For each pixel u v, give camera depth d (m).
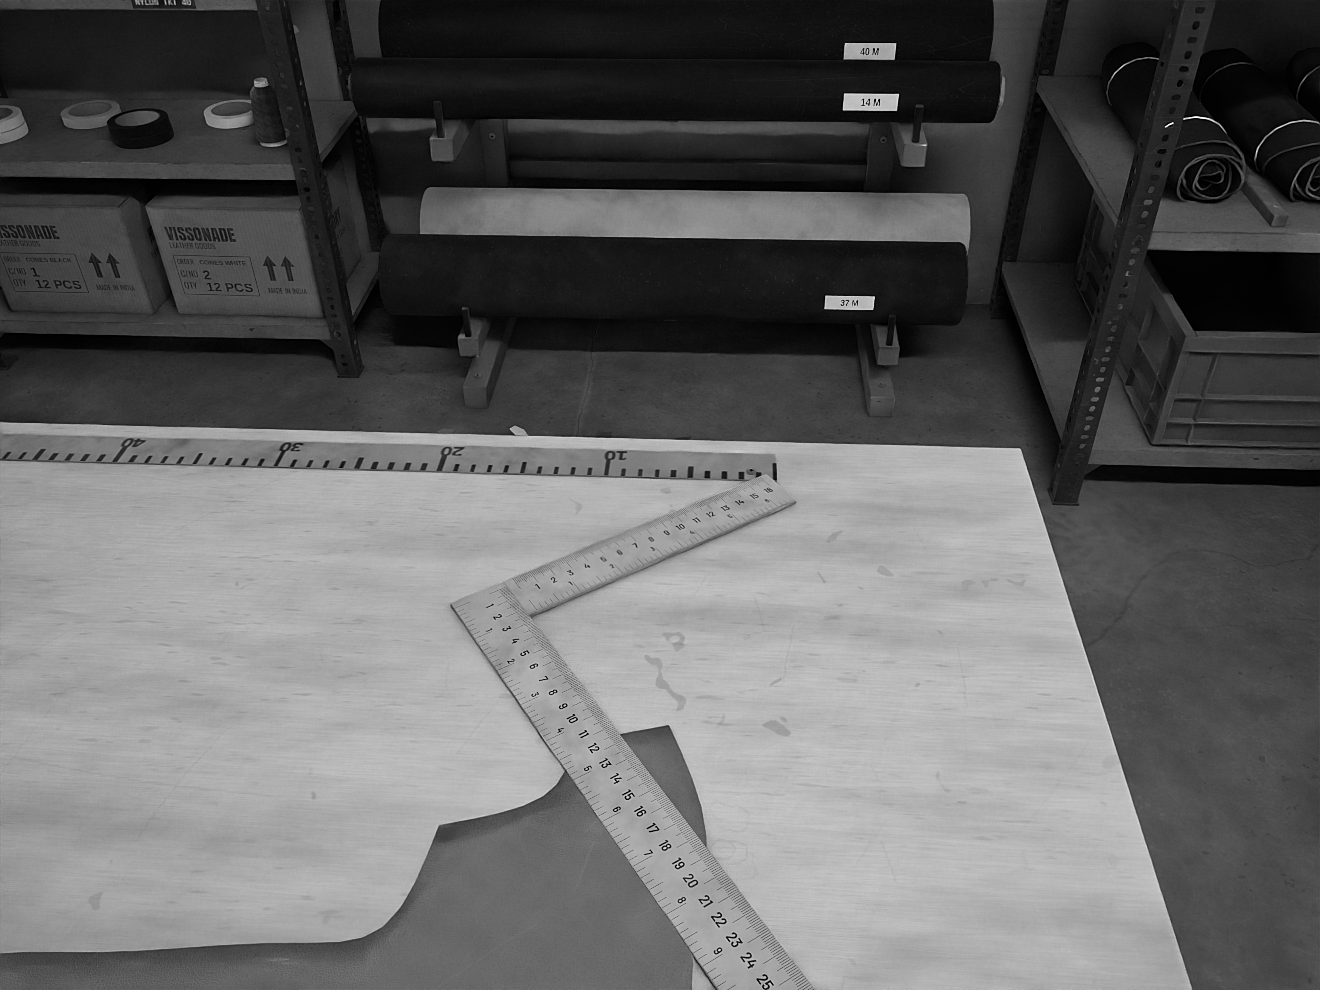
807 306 2.111
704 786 0.494
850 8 1.998
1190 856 1.443
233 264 2.257
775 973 0.423
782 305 2.113
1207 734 1.596
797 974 0.422
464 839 0.472
